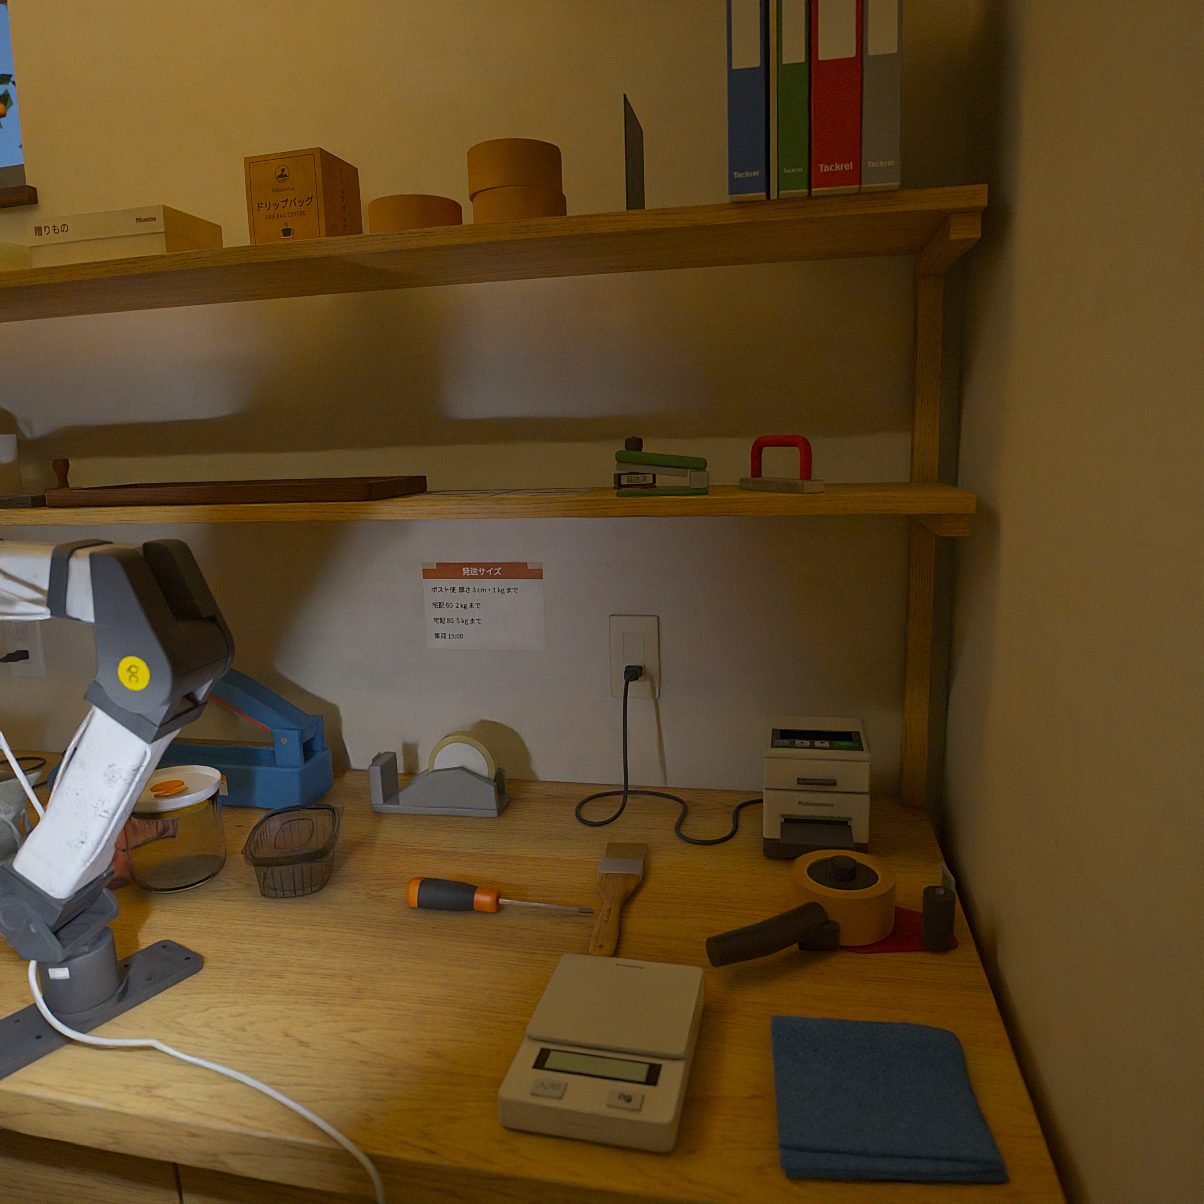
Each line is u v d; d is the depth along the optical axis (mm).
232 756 1241
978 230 837
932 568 1101
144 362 1313
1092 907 597
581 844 1088
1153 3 494
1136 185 526
